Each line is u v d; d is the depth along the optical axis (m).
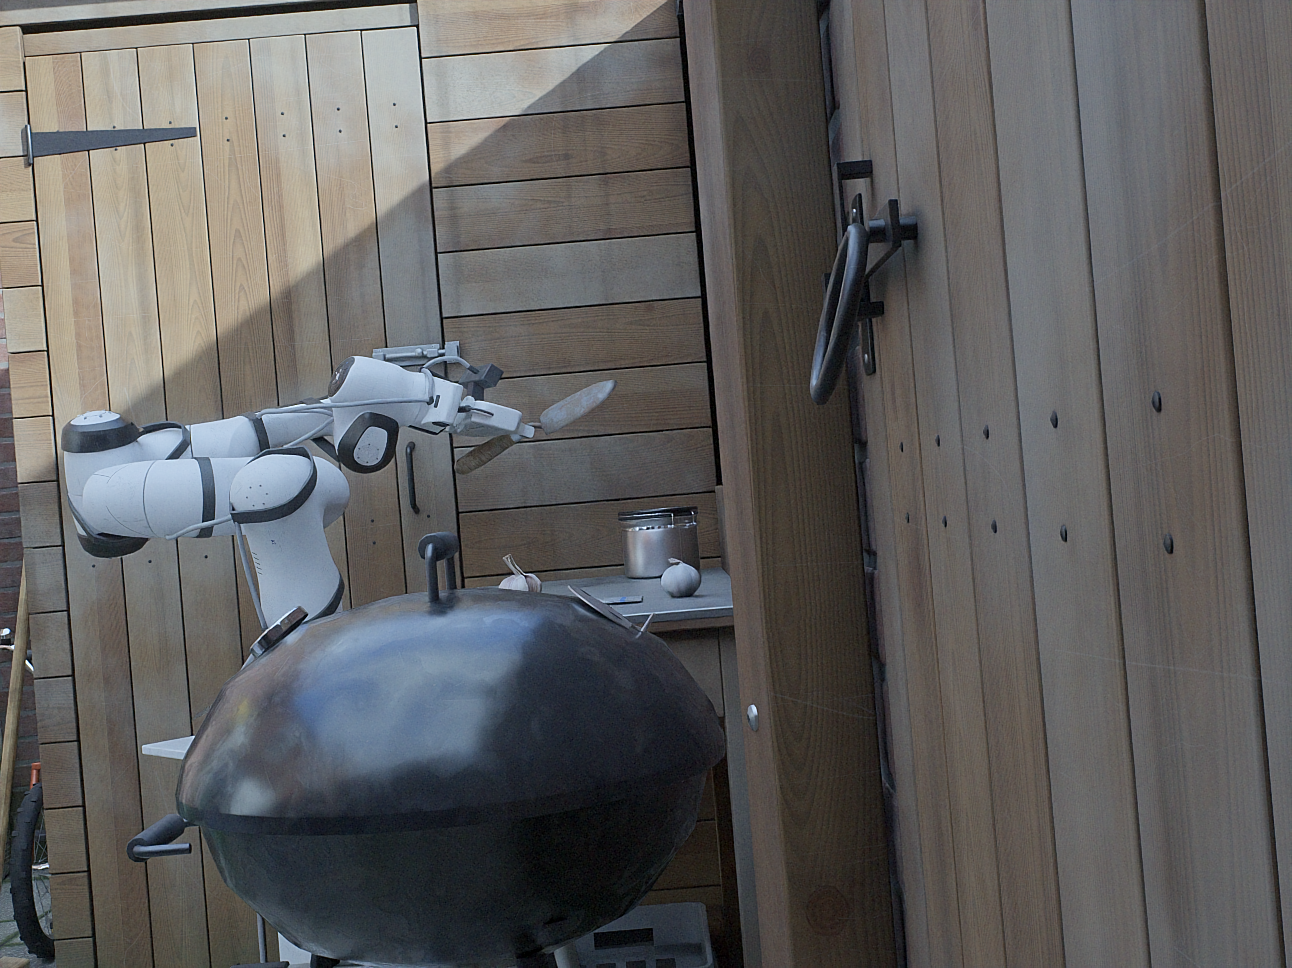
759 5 0.997
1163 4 0.394
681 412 2.724
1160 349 0.417
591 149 2.727
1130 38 0.421
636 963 2.267
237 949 2.724
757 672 1.009
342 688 1.200
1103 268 0.461
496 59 2.729
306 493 2.017
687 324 2.726
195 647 2.727
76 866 2.725
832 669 0.998
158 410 2.728
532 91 2.729
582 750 1.184
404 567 2.732
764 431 0.992
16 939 3.680
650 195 2.726
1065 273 0.502
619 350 2.727
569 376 2.725
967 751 0.733
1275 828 0.365
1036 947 0.623
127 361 2.729
